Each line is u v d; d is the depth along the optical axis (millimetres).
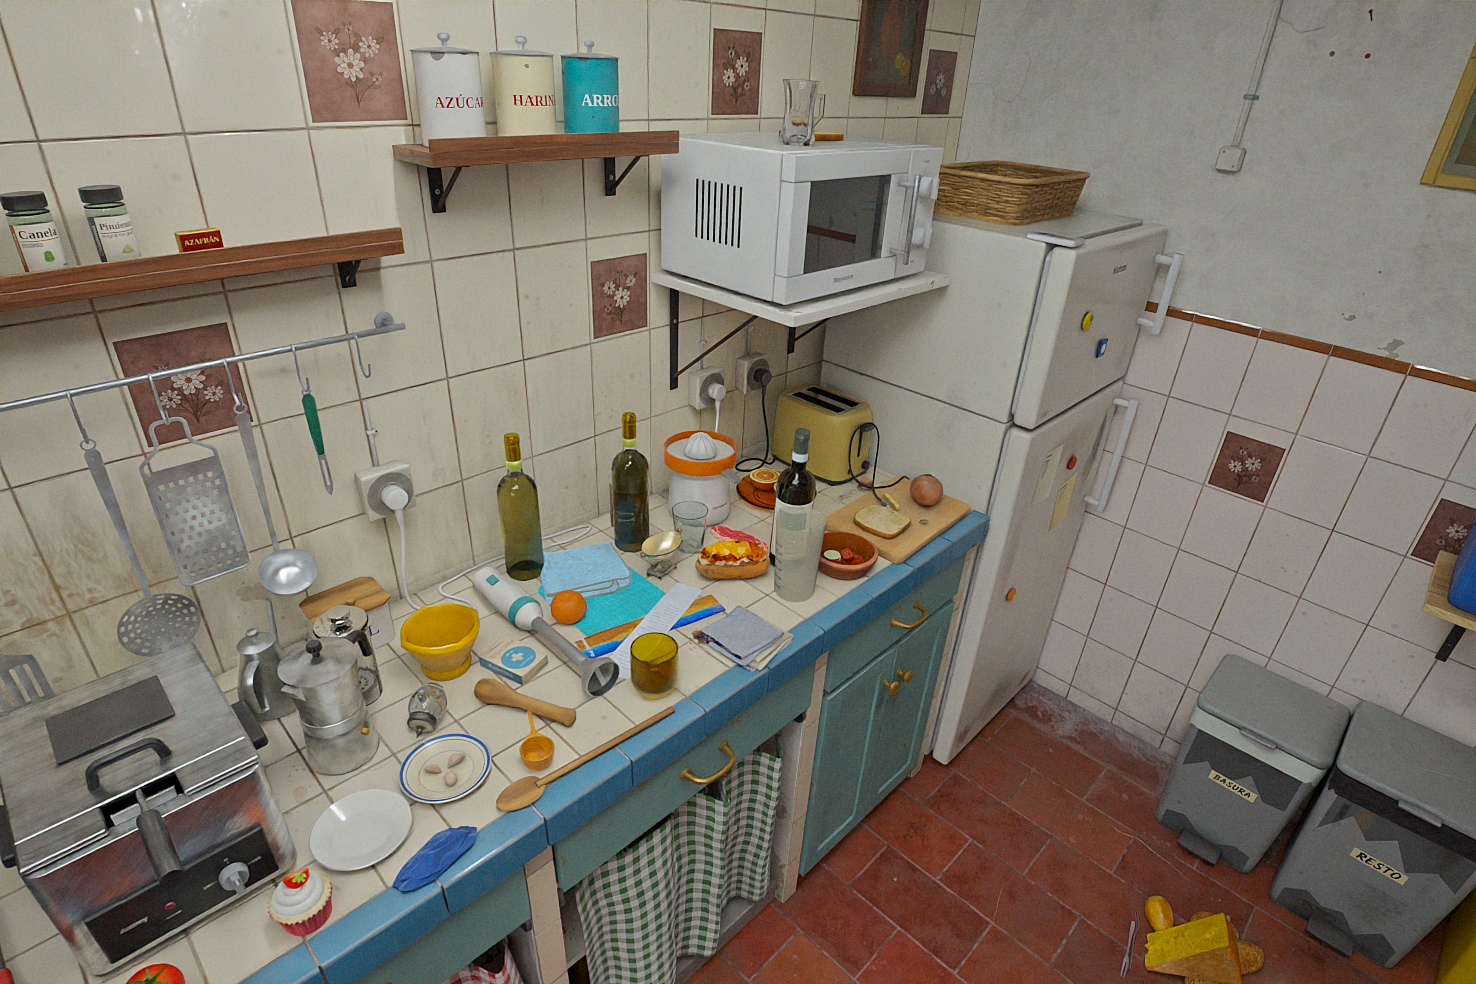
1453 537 1682
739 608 1446
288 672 1015
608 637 1377
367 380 1250
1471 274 1522
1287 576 1955
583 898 1274
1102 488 2235
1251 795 1896
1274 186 1713
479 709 1217
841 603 1499
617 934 1407
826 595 1520
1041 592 2252
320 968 862
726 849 1650
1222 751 1911
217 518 1161
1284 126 1663
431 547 1457
